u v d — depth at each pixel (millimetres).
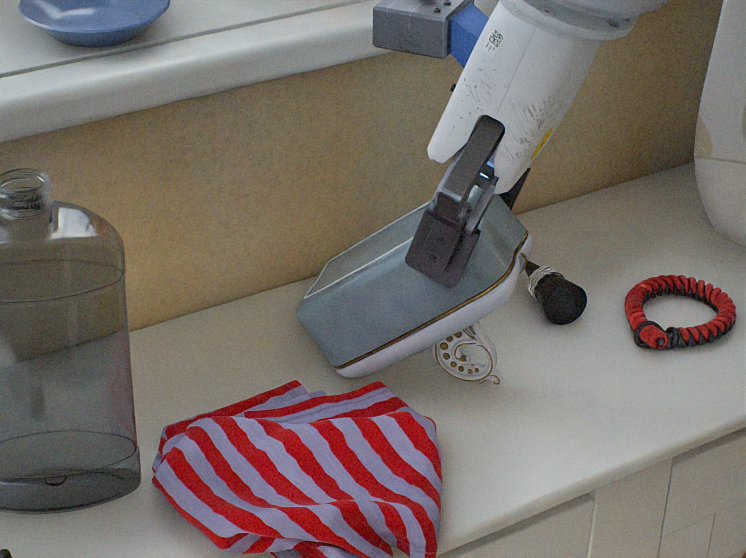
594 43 763
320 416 868
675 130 1143
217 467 808
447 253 814
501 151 769
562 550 882
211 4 919
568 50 739
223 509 775
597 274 1020
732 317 958
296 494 798
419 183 1029
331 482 810
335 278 887
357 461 823
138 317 954
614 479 848
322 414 869
